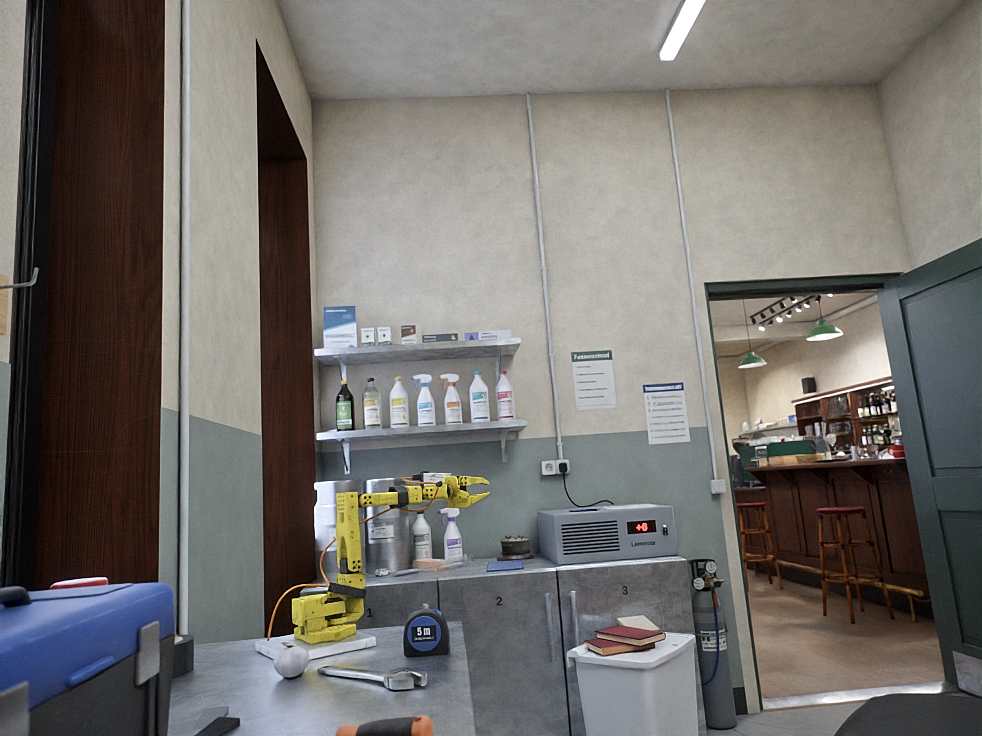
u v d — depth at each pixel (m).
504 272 3.506
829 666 3.850
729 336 10.075
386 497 1.297
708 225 3.628
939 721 1.040
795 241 3.645
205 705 0.907
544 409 3.394
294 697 0.912
